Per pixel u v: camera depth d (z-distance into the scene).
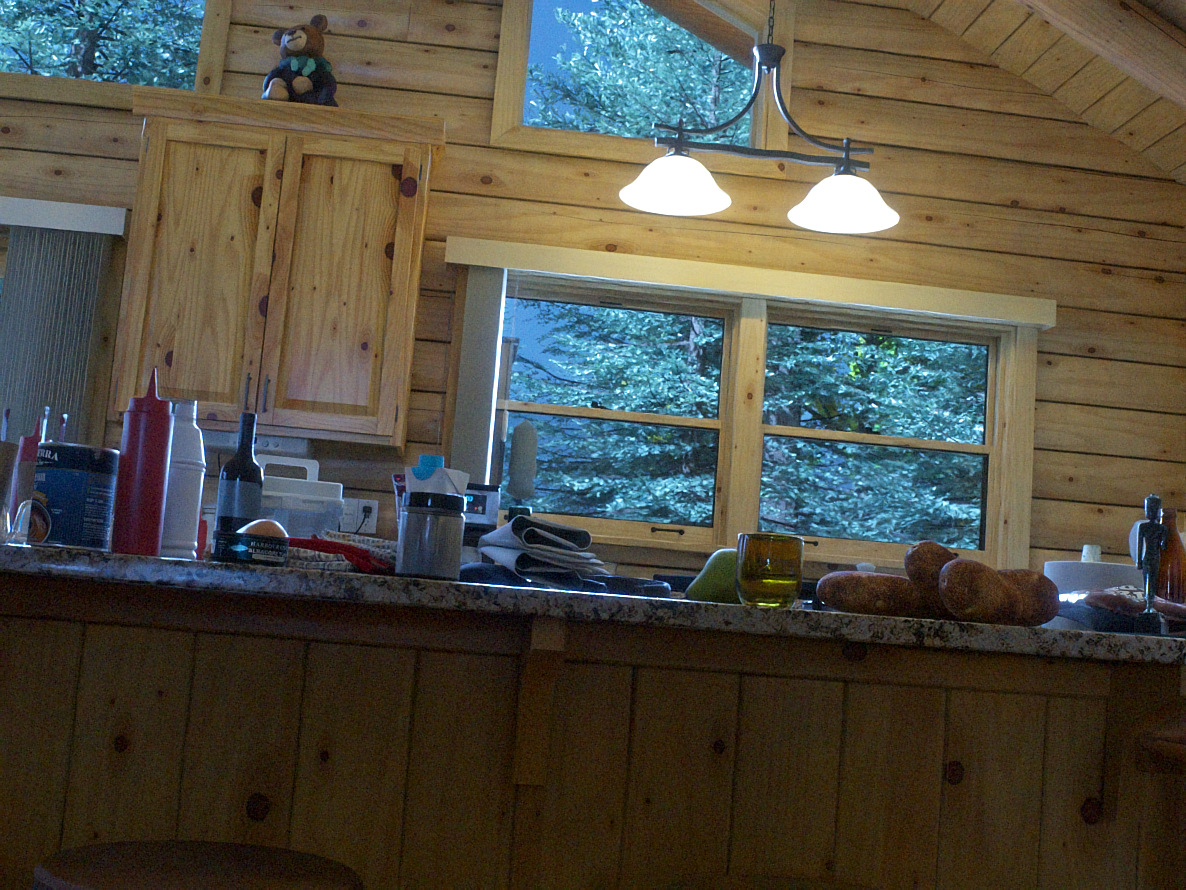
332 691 1.679
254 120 4.516
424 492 1.535
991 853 1.739
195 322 4.413
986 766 1.751
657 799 1.704
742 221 4.994
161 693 1.657
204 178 4.469
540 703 1.646
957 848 1.736
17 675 1.642
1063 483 4.991
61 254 4.593
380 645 1.694
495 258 4.721
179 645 1.666
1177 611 1.739
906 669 1.739
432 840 1.671
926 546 1.715
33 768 1.632
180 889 1.292
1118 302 5.098
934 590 1.707
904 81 5.102
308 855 1.521
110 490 1.523
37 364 4.524
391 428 4.438
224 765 1.656
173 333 4.402
